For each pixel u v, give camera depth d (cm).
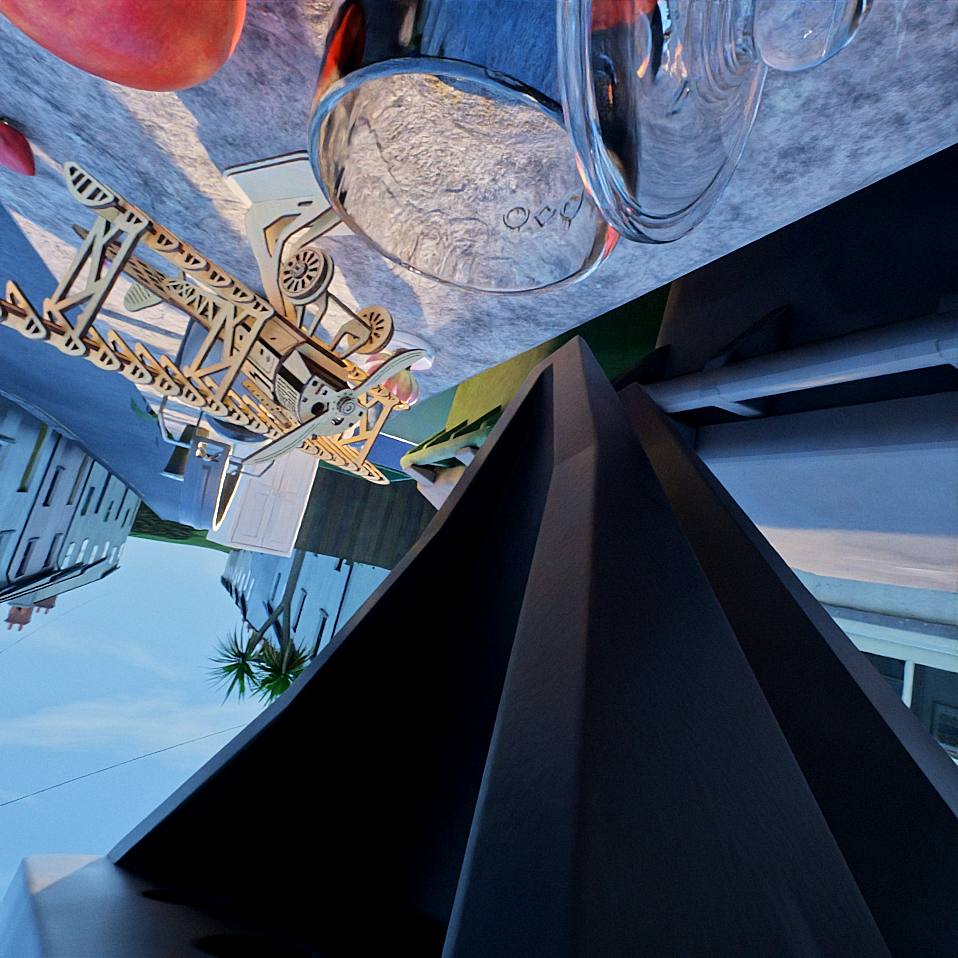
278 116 24.4
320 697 5.1
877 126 18.6
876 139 19.1
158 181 32.0
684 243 26.8
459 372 52.6
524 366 80.7
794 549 52.9
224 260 40.4
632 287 31.6
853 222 39.3
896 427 31.1
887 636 312.9
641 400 8.4
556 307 35.9
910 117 18.0
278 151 26.8
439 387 58.8
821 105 18.3
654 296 79.8
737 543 6.3
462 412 101.7
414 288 37.9
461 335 43.9
